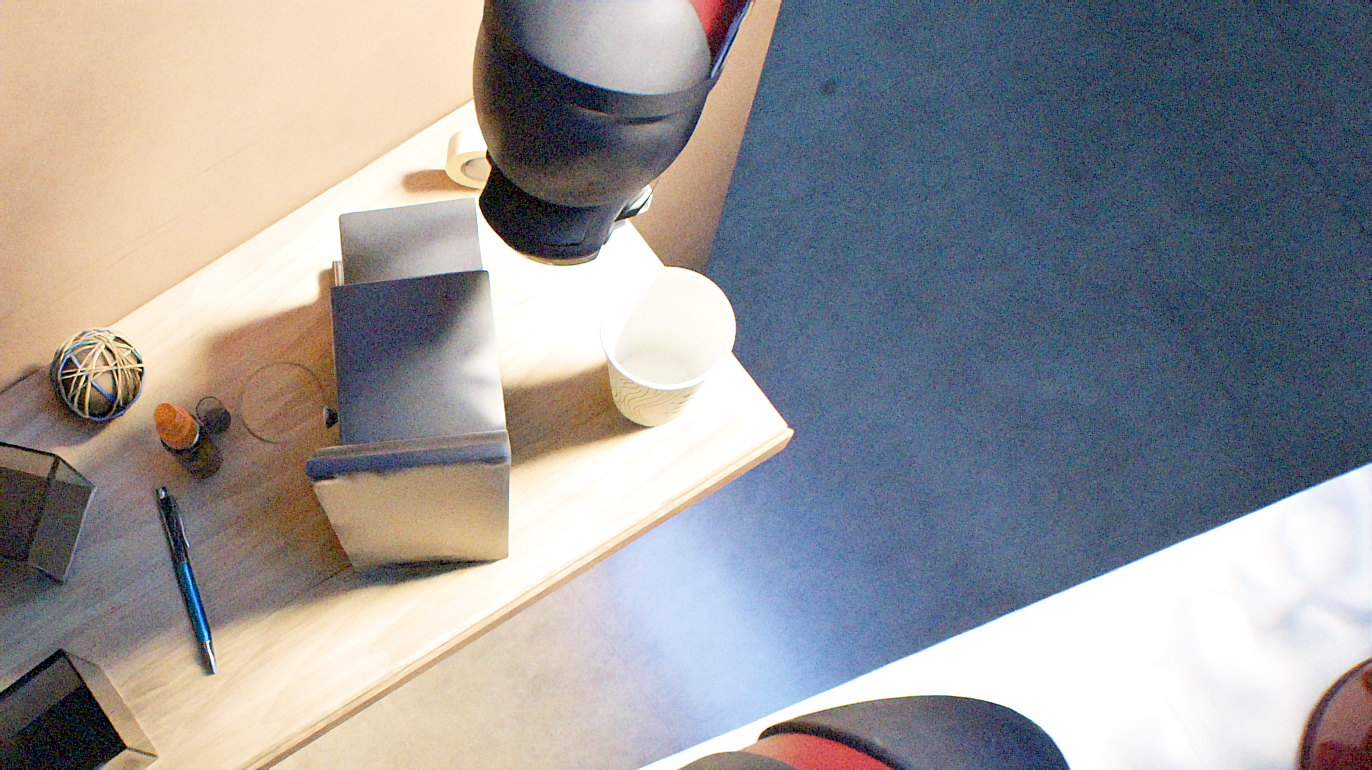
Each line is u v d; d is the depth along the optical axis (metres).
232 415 0.948
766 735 0.441
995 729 0.430
